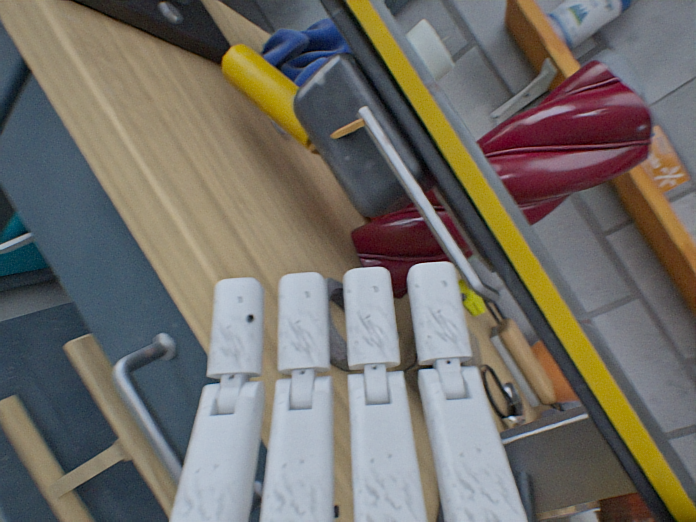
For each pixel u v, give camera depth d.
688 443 0.641
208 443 0.087
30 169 0.244
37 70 0.172
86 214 0.232
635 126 0.208
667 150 0.529
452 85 0.658
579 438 0.234
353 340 0.101
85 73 0.162
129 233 0.221
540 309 0.155
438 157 0.156
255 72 0.200
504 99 0.632
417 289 0.106
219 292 0.108
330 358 0.191
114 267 0.233
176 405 0.240
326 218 0.286
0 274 0.757
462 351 0.097
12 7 0.170
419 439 0.225
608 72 0.216
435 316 0.101
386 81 0.157
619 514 0.476
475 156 0.144
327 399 0.094
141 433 0.483
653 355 0.632
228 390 0.099
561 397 0.574
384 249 0.283
